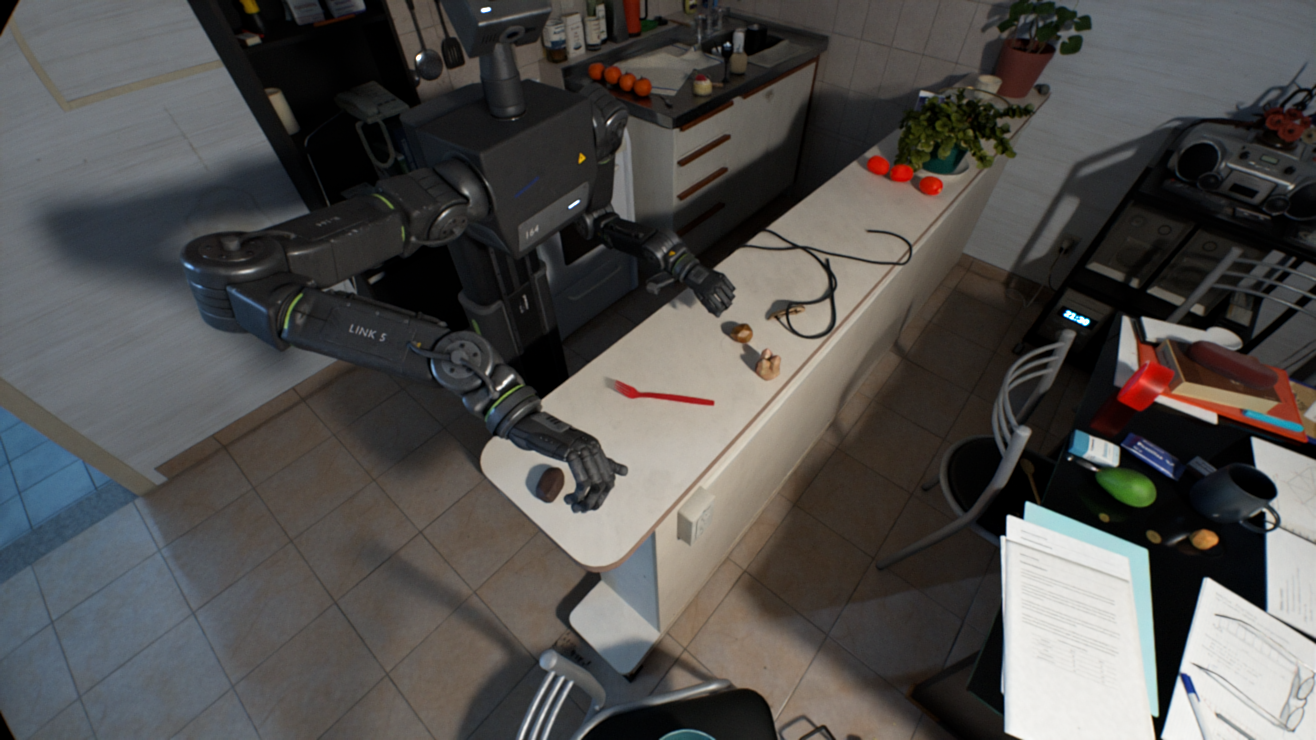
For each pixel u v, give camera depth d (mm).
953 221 1948
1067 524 1026
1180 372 1223
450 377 545
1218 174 1684
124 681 1483
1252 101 1760
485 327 1271
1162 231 1859
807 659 1537
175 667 1509
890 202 1538
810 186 3097
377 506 1851
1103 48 1931
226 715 1433
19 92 1208
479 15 701
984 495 1228
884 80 2490
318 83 1671
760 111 2443
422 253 2269
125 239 1502
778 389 1070
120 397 1679
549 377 1562
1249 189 1663
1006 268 2629
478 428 2074
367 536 1777
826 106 2751
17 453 1982
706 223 2571
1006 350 2367
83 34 1249
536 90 964
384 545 1757
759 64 2316
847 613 1622
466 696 1469
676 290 2628
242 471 1941
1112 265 2020
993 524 1333
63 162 1331
